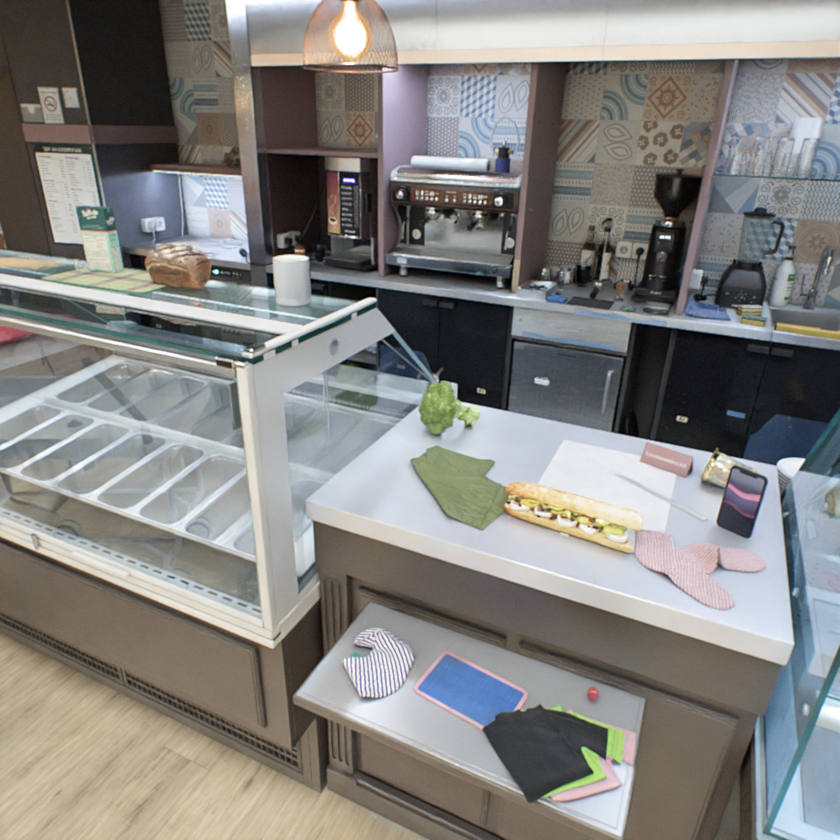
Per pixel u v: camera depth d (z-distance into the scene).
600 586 1.173
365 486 1.477
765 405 2.800
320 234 4.073
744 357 2.763
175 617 1.609
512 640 1.387
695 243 2.720
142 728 2.050
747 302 2.927
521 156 3.375
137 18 3.843
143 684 2.085
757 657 1.112
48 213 3.989
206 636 1.571
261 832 1.759
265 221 3.563
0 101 3.845
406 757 1.684
